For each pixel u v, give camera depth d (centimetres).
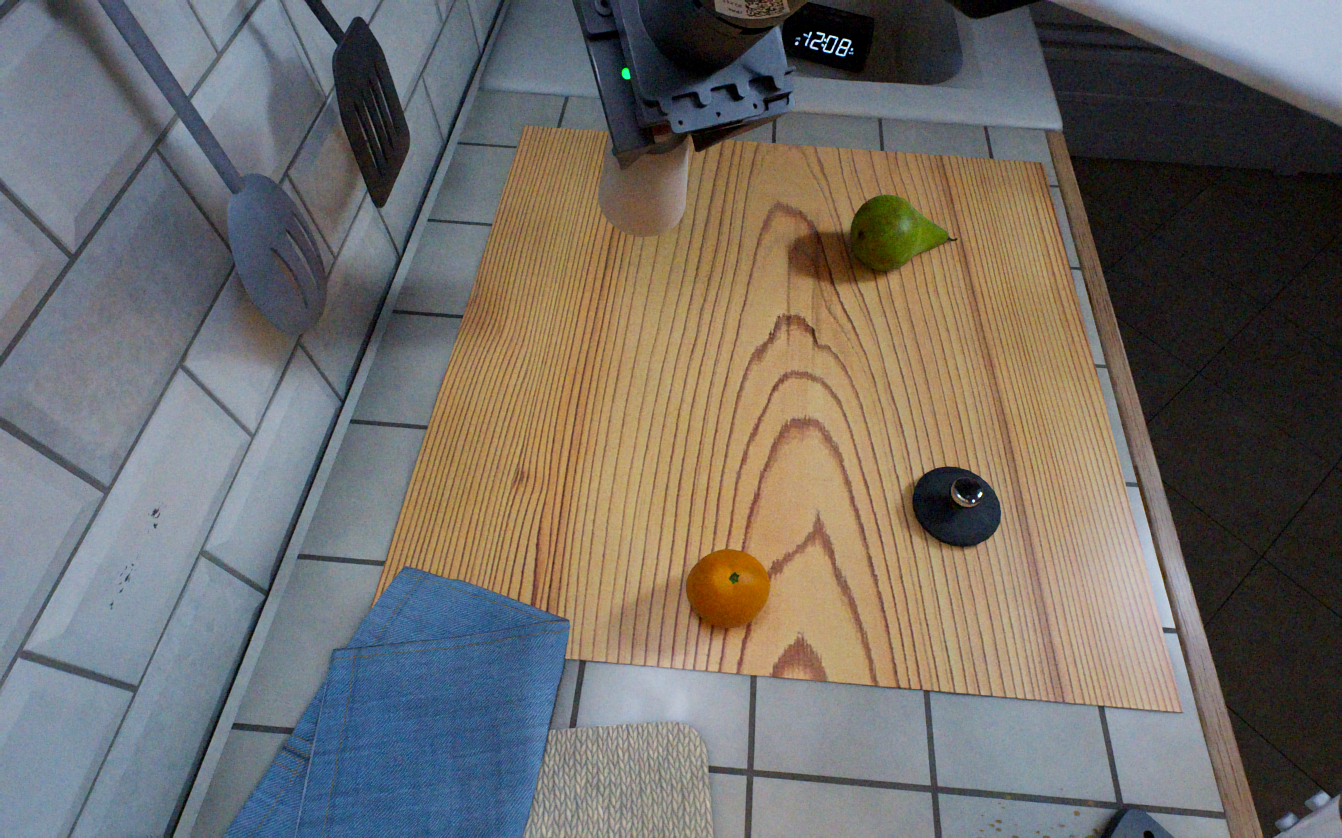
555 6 81.4
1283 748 127.9
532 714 41.2
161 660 37.3
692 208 65.4
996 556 48.8
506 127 70.9
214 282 38.8
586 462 51.7
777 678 44.5
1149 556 49.2
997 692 44.2
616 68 33.9
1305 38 11.0
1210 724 43.6
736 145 70.1
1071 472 52.2
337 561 47.7
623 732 42.2
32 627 30.1
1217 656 136.0
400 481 50.8
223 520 41.2
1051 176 69.0
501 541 48.5
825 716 43.4
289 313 38.7
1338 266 189.4
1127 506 50.9
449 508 49.6
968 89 75.2
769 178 67.7
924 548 48.9
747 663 44.7
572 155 68.8
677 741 42.0
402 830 39.2
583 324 58.2
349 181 51.5
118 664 34.4
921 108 73.4
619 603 46.5
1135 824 39.8
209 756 41.1
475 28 74.0
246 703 43.0
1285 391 168.2
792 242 63.5
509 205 65.1
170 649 37.8
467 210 64.9
